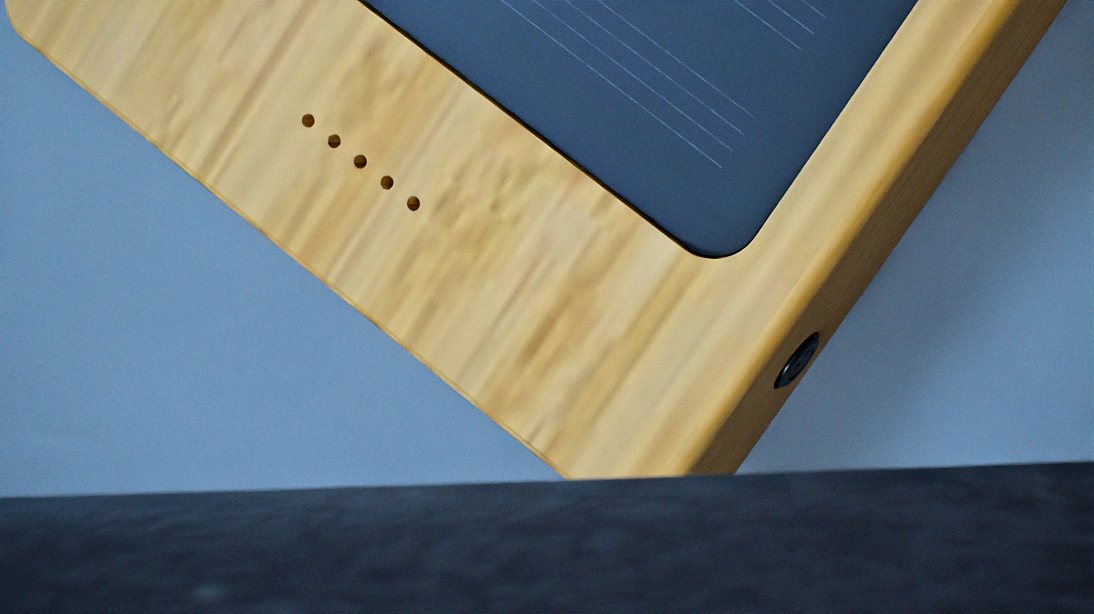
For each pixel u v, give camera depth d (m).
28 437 0.253
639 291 0.208
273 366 0.242
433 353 0.215
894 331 0.221
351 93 0.217
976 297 0.218
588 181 0.210
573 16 0.210
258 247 0.243
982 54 0.199
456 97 0.214
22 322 0.252
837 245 0.203
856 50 0.202
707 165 0.207
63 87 0.250
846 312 0.219
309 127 0.219
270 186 0.220
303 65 0.219
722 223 0.206
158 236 0.246
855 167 0.202
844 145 0.202
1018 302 0.217
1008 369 0.217
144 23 0.224
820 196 0.203
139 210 0.247
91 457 0.250
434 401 0.237
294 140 0.219
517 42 0.212
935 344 0.220
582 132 0.210
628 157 0.209
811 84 0.203
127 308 0.248
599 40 0.210
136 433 0.248
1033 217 0.216
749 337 0.205
